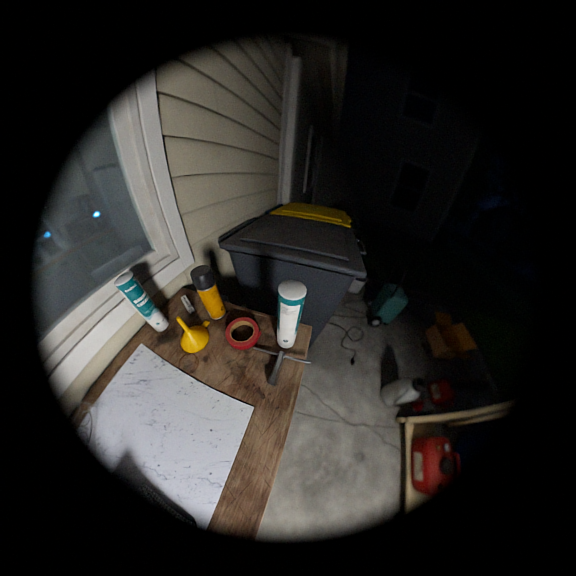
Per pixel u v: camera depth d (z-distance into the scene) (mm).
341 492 464
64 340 168
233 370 363
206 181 560
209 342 418
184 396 286
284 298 278
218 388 321
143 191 323
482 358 989
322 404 926
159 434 204
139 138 225
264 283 756
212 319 486
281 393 329
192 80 242
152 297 456
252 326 458
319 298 718
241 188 834
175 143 343
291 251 605
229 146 602
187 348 377
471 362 1057
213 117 420
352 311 1668
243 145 678
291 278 677
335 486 497
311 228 808
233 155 651
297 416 858
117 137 179
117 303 319
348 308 1702
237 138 611
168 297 530
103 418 177
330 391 1002
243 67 359
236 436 240
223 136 519
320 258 578
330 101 1320
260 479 178
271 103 724
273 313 940
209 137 451
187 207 508
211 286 399
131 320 377
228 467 187
